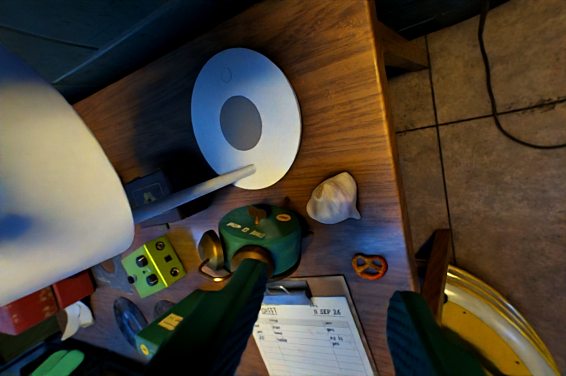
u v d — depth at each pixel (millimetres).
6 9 346
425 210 1066
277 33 356
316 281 430
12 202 144
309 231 407
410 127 1014
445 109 946
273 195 430
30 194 146
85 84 601
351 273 398
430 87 950
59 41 412
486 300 890
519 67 835
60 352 514
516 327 867
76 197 159
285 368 520
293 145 369
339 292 414
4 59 142
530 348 853
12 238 149
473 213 989
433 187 1030
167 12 380
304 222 415
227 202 484
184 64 447
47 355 3555
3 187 141
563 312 959
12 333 747
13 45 415
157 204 284
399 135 1039
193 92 430
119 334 880
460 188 988
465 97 910
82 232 171
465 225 1012
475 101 900
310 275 437
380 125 324
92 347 3326
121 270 755
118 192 175
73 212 161
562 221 887
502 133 889
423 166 1028
